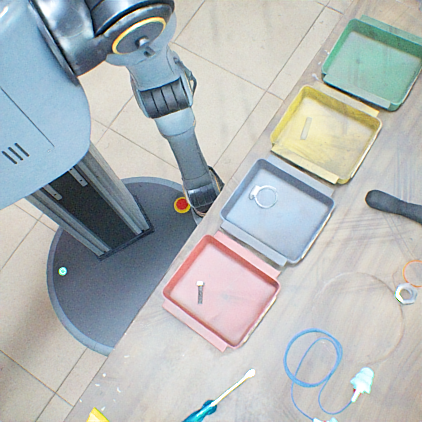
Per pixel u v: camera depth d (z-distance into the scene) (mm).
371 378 839
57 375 1771
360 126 984
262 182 973
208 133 1972
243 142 1946
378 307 890
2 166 647
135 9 564
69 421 889
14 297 1866
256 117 1971
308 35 2049
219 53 2067
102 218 1384
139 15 564
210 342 866
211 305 917
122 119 2028
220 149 1948
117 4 553
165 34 662
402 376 855
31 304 1852
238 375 882
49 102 615
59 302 1574
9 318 1845
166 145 1976
